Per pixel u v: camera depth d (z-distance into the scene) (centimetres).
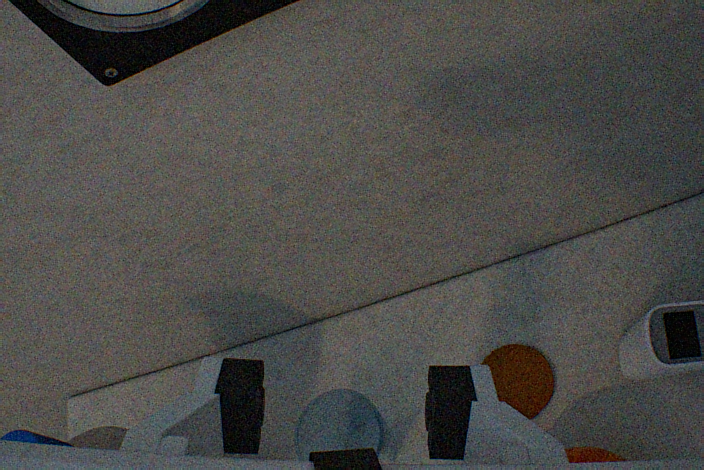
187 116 32.3
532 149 39.3
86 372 55.6
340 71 31.6
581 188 43.9
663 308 40.5
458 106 35.1
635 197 46.1
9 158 32.4
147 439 15.1
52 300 44.7
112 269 42.7
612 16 31.1
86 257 41.0
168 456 13.7
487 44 31.6
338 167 37.8
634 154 41.5
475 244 47.8
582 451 38.2
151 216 38.6
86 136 32.2
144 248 41.3
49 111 30.3
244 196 38.6
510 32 31.1
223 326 52.2
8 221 36.6
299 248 44.3
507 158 39.7
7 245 38.5
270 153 35.8
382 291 51.6
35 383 56.1
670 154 42.2
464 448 17.5
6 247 38.7
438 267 49.8
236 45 29.2
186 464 13.4
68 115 30.8
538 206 44.9
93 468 13.1
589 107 36.8
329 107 33.5
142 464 13.3
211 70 30.1
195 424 16.3
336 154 36.8
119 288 44.8
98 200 36.5
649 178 44.3
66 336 49.5
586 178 43.0
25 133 31.2
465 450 17.5
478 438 16.9
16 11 25.3
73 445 36.8
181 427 15.8
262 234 42.2
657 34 32.6
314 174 37.9
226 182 37.2
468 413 17.1
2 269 40.5
